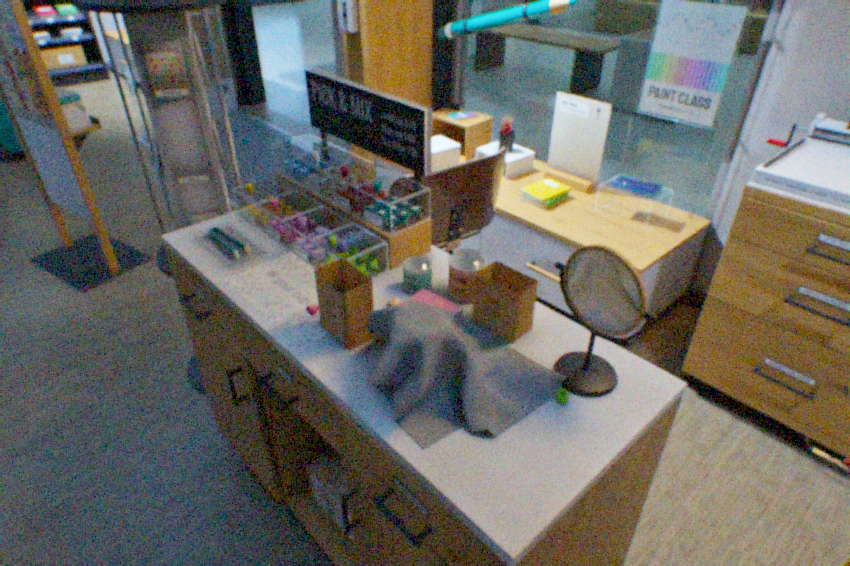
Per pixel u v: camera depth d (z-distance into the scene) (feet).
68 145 8.734
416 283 4.488
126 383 7.824
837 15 6.587
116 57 20.040
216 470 6.637
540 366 3.854
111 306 9.281
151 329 8.787
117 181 13.298
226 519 6.121
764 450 6.862
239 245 5.131
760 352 6.670
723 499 6.312
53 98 8.369
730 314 6.759
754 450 6.861
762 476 6.561
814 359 6.255
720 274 6.660
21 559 5.796
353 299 3.815
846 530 6.027
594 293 3.458
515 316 3.925
